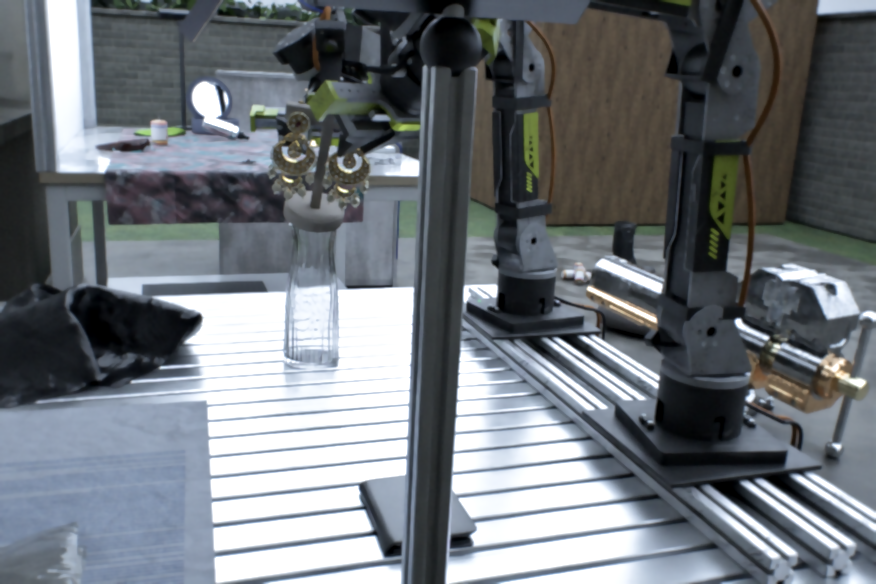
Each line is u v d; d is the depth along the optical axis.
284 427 0.985
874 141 6.456
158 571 0.696
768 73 6.716
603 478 0.905
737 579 0.739
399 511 0.783
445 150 0.374
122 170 2.004
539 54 1.215
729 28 0.773
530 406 1.086
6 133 2.254
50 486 0.824
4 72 2.925
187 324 1.170
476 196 7.539
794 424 0.962
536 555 0.748
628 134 6.487
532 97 1.221
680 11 0.763
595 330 1.305
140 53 8.218
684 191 0.856
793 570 0.758
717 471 0.848
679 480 0.825
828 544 0.733
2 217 2.417
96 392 1.059
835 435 2.605
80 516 0.773
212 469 0.875
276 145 0.861
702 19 0.769
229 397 1.065
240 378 1.131
